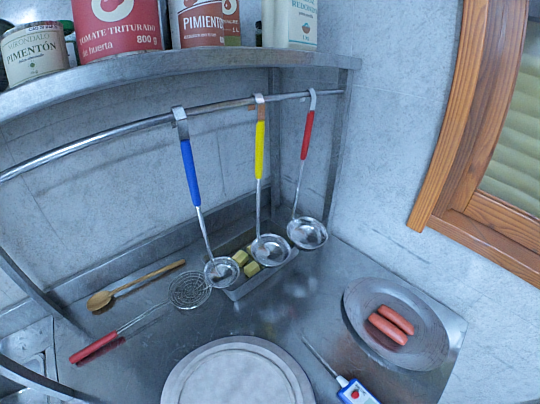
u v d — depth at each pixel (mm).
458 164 334
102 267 477
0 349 255
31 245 339
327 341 403
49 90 118
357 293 485
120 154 433
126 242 528
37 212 334
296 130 664
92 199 423
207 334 419
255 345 381
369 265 572
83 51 146
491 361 351
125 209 493
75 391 257
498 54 224
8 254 297
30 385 169
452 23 240
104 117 374
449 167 345
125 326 412
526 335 268
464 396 436
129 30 152
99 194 431
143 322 428
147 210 539
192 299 489
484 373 370
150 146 476
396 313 411
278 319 454
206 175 624
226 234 698
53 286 393
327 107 540
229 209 713
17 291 326
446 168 350
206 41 223
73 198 388
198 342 402
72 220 402
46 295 365
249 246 610
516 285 288
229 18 353
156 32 181
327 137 583
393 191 487
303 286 528
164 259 602
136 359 351
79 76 131
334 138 488
